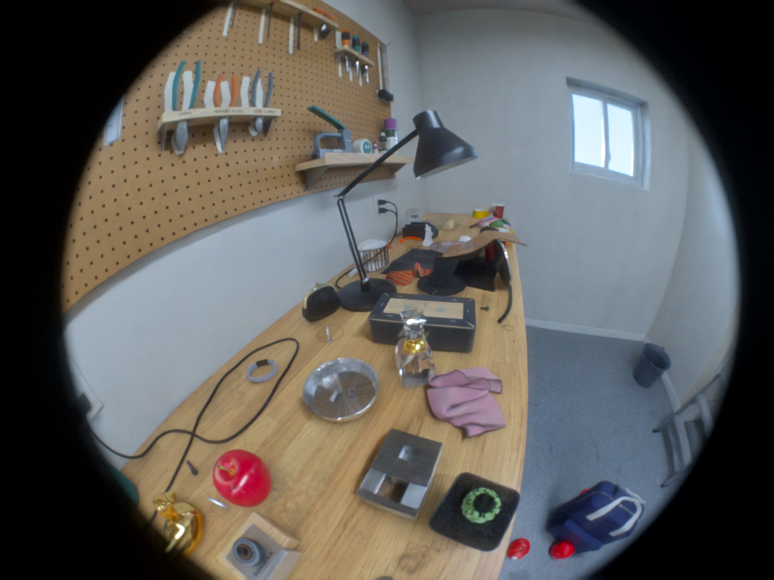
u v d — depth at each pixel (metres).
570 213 1.343
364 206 0.943
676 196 0.827
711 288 0.576
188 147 0.267
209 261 0.393
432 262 0.849
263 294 0.549
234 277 0.461
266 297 0.560
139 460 0.166
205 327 0.397
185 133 0.237
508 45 0.897
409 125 1.229
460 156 0.364
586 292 1.534
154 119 0.173
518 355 0.420
